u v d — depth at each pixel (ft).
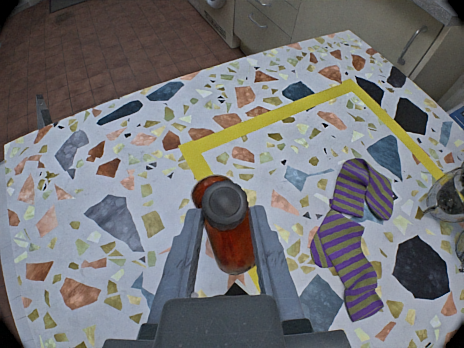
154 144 1.558
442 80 2.865
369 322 1.101
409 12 2.029
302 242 1.291
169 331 0.179
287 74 1.955
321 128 1.688
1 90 4.971
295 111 1.754
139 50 5.707
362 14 2.507
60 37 6.001
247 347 0.165
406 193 1.465
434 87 2.934
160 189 1.406
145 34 6.061
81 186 1.390
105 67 5.365
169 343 0.169
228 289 1.091
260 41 4.599
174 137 1.593
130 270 1.180
